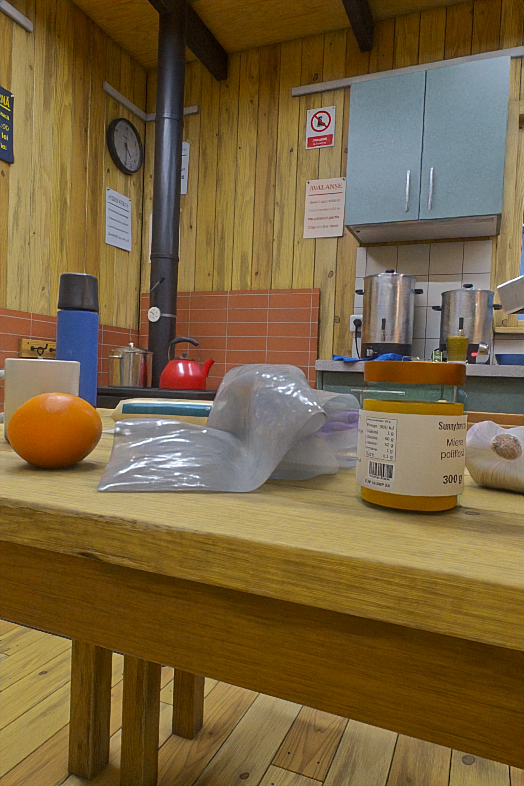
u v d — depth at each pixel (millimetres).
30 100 2332
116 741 1187
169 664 365
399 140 2232
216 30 2699
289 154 2761
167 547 295
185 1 2416
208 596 352
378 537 285
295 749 1186
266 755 1162
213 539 283
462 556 259
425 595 241
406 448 334
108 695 1108
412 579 244
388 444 340
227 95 2894
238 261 2883
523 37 2336
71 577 397
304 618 327
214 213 2936
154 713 1043
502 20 2365
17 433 427
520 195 2415
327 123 2676
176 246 2451
